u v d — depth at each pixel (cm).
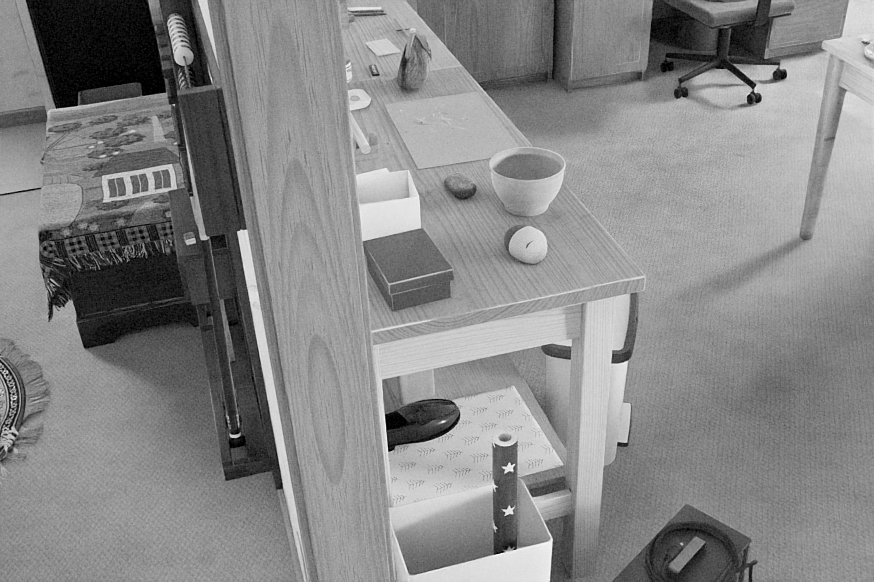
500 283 194.7
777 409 292.9
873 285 342.2
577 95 488.3
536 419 250.4
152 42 439.5
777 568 245.2
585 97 485.8
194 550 260.1
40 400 313.6
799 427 286.1
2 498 279.7
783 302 336.8
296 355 130.3
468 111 261.9
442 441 245.6
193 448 292.5
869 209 384.1
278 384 132.8
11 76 480.6
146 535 265.3
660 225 382.6
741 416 291.2
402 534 211.5
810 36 507.5
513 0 471.6
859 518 256.9
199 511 271.5
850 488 265.6
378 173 230.4
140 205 317.5
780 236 371.4
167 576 253.4
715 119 457.5
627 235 377.8
